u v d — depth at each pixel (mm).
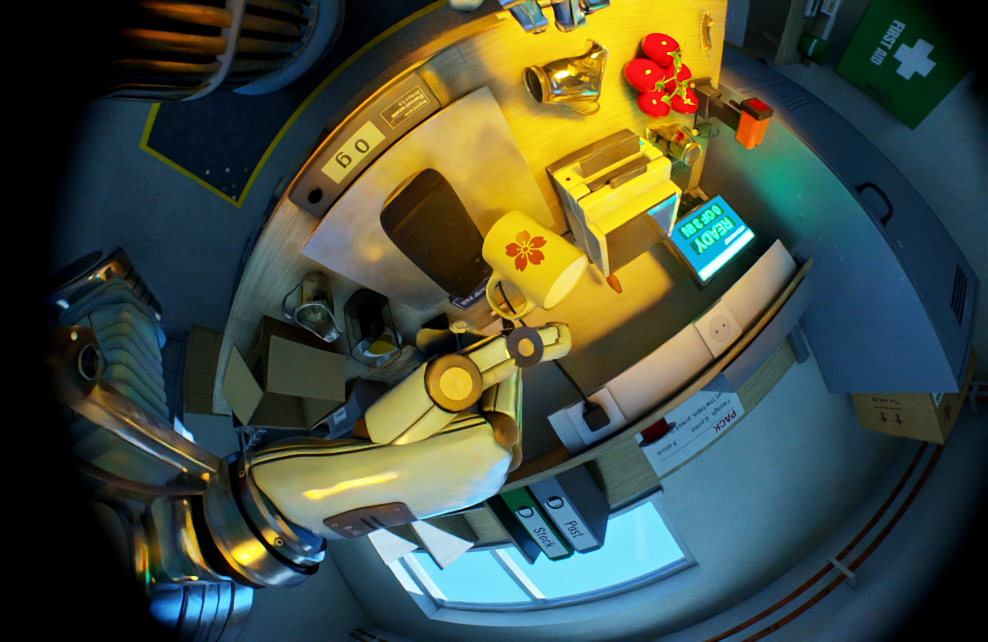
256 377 237
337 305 398
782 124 266
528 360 116
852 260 237
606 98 317
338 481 53
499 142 279
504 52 199
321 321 326
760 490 403
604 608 396
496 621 428
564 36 198
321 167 178
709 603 255
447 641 352
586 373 711
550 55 222
